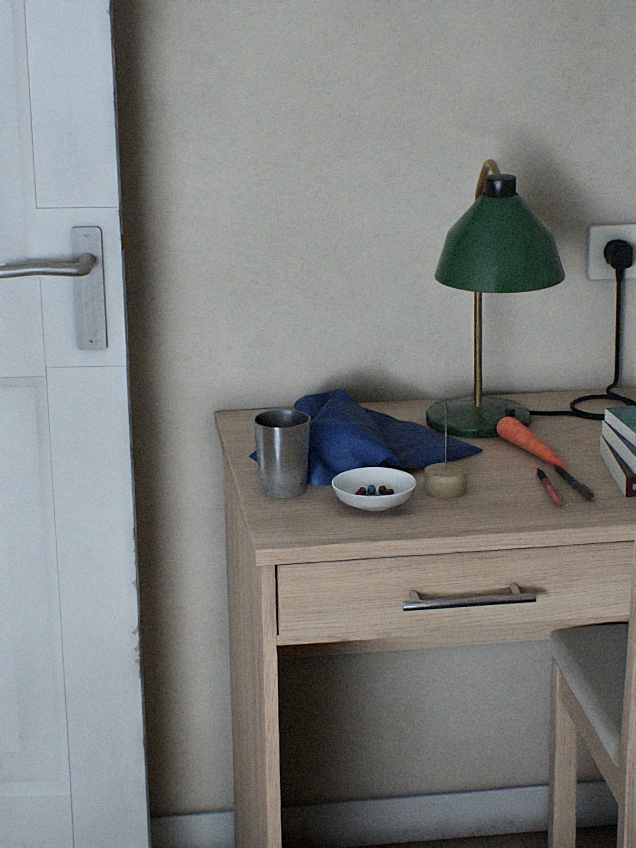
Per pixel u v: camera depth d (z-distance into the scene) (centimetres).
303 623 271.7
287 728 336.5
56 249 289.0
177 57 300.7
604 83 310.3
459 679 337.8
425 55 305.4
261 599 272.4
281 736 336.8
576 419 311.3
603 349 323.4
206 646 330.1
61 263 283.6
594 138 312.7
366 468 284.6
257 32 301.1
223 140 305.4
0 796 315.8
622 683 295.5
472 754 342.4
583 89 310.1
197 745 335.3
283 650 327.7
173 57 300.7
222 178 307.1
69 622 306.7
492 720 340.9
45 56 280.6
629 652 270.7
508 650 337.4
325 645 328.4
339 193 310.1
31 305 291.5
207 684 332.2
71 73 281.3
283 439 279.8
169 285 311.1
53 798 315.8
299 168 308.2
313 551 267.6
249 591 288.5
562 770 316.3
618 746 279.5
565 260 318.1
